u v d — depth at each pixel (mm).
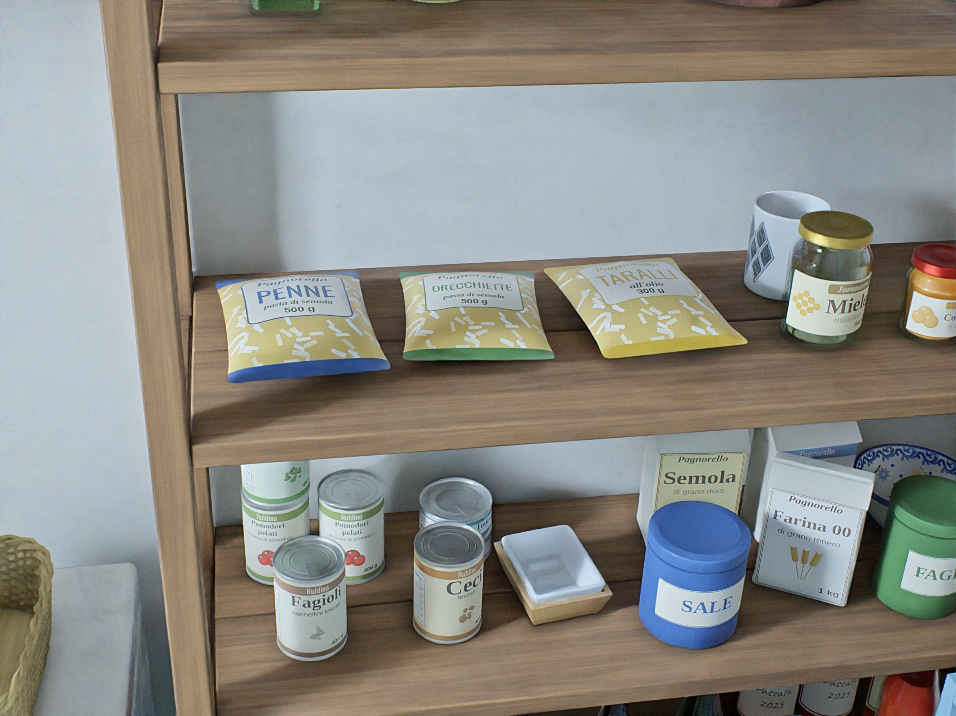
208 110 1354
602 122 1439
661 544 1390
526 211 1476
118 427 1520
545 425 1191
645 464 1575
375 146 1406
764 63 1054
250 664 1385
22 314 1430
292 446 1154
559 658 1409
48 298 1426
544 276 1450
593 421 1198
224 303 1307
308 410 1192
